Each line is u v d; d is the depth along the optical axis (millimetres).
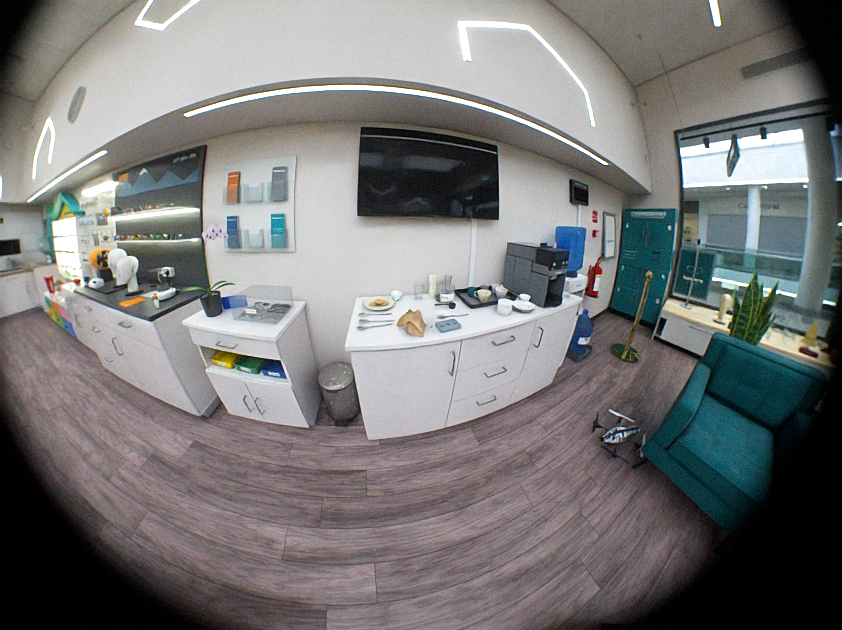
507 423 796
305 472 461
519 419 802
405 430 729
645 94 1050
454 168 1060
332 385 825
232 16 359
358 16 536
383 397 672
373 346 619
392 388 675
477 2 631
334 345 1092
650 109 1067
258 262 941
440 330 713
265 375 673
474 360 743
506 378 819
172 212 701
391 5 553
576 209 1430
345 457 605
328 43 537
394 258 1113
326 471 498
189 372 518
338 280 1059
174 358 452
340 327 1089
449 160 1049
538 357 860
